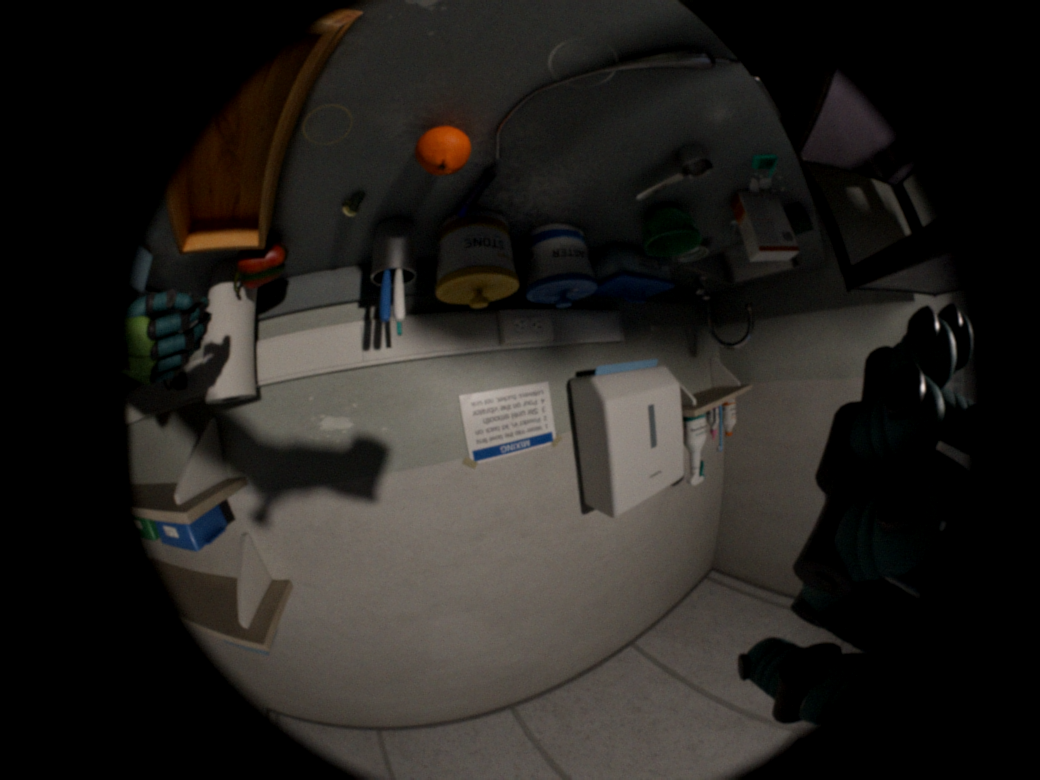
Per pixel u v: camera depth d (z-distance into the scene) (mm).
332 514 371
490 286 392
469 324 497
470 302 388
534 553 585
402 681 355
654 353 805
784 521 772
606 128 194
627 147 225
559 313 598
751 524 932
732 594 860
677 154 222
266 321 308
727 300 967
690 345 922
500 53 85
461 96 129
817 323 620
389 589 407
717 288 905
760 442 910
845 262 275
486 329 514
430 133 154
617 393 553
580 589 655
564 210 375
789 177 197
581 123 187
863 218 289
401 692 339
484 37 64
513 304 575
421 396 478
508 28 57
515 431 568
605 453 547
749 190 269
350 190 204
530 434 586
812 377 673
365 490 412
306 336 340
